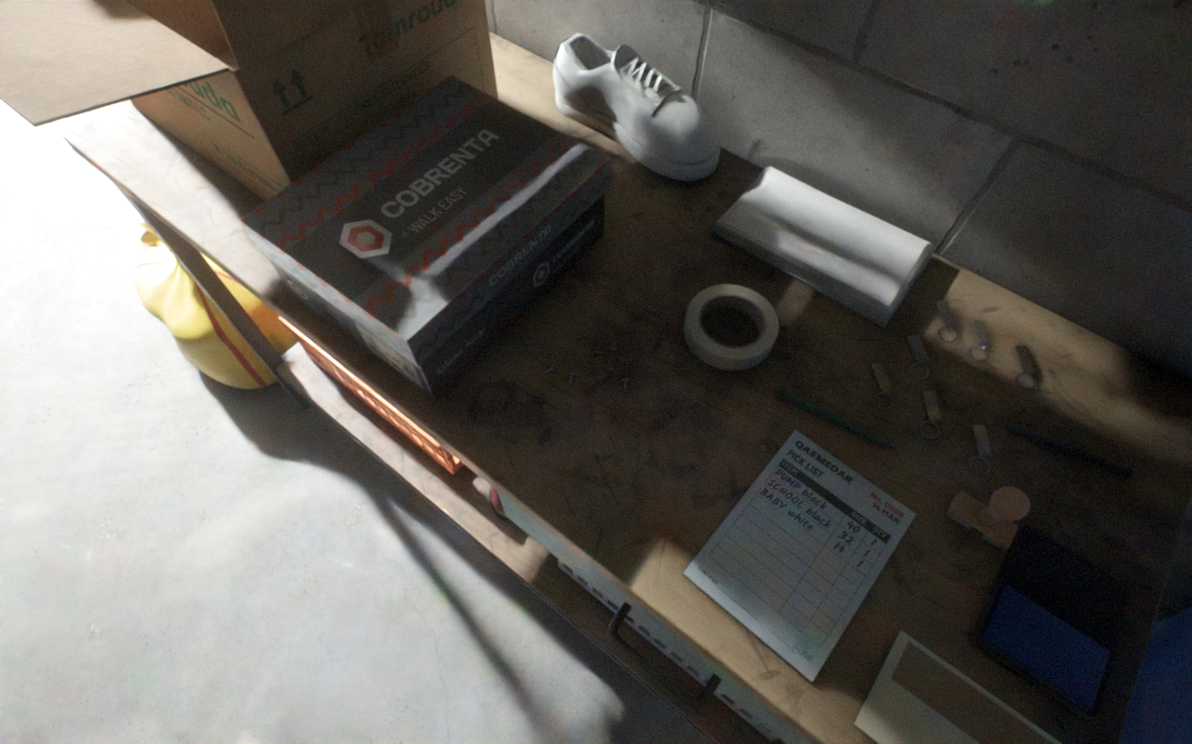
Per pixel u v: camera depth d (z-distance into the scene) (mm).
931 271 840
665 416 720
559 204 710
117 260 1936
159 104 885
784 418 721
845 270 810
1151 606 619
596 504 664
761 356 744
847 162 853
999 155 725
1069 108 650
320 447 1623
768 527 648
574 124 985
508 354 761
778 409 727
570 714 1317
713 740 1125
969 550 645
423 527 1518
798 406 730
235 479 1574
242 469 1588
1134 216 680
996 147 721
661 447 700
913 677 580
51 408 1668
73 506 1531
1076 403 738
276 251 679
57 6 665
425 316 625
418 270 655
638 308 800
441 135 766
